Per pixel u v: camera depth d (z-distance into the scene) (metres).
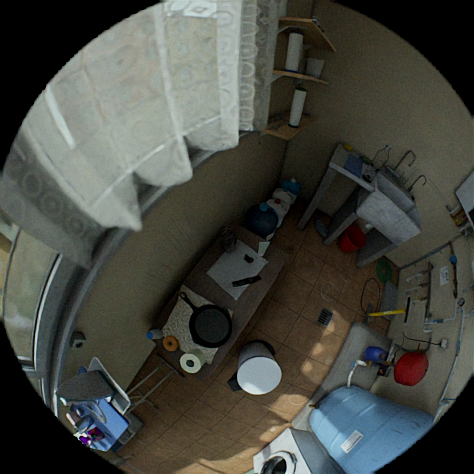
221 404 0.820
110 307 0.431
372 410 0.321
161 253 0.626
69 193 0.160
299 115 0.606
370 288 1.291
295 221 1.598
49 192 0.111
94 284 0.305
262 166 1.084
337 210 1.516
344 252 1.463
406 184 0.748
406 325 0.845
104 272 0.363
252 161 0.904
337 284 1.314
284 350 1.065
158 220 0.514
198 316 0.752
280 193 1.387
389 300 1.216
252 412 0.790
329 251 1.462
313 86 0.645
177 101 0.289
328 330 1.130
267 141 0.900
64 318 0.214
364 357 0.856
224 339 0.695
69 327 0.207
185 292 0.808
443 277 0.593
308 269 1.375
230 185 0.853
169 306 0.767
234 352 1.052
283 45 0.289
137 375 0.840
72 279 0.264
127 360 0.654
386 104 0.420
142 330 0.731
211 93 0.266
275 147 1.072
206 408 0.786
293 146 1.230
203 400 0.825
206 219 0.834
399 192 0.780
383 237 1.060
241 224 1.421
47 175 0.087
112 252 0.343
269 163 1.167
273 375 0.649
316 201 1.137
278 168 1.450
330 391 0.776
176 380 0.890
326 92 0.637
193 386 0.883
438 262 0.721
